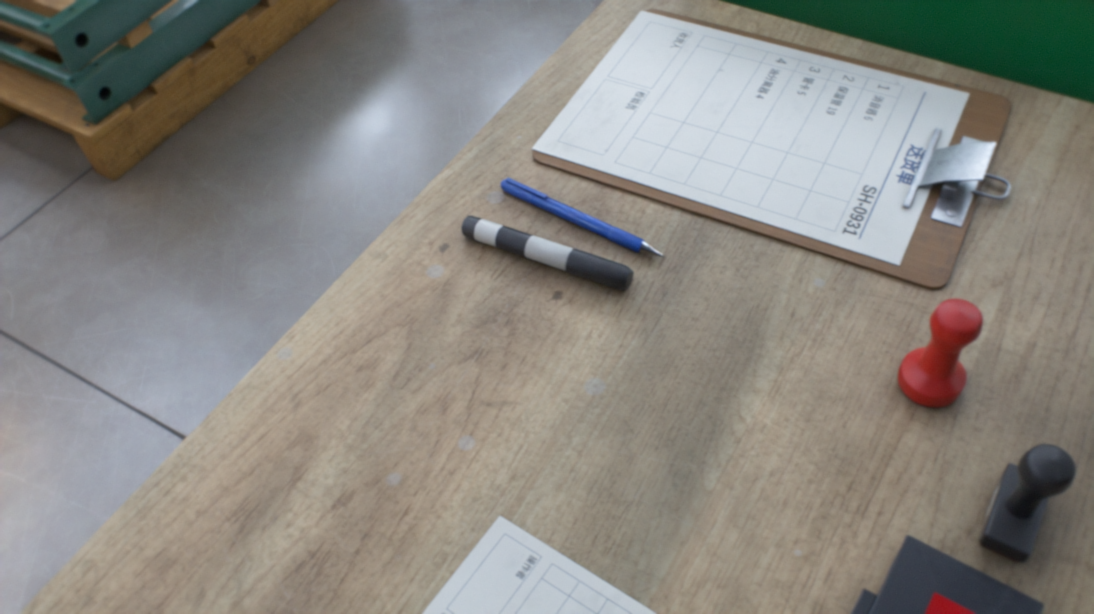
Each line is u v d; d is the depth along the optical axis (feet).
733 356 2.027
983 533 1.699
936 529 1.758
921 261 2.155
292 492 1.873
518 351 2.064
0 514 4.863
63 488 4.941
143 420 5.185
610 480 1.855
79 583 1.774
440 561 1.766
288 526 1.827
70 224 6.182
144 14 6.127
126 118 6.304
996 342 2.016
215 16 6.665
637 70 2.640
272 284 5.766
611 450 1.897
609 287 2.165
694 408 1.950
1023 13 2.626
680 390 1.979
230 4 6.741
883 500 1.800
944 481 1.818
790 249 2.211
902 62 2.625
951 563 1.650
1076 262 2.144
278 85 7.002
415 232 2.306
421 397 2.000
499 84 6.881
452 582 1.736
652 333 2.076
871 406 1.932
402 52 7.183
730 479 1.843
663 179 2.361
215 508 1.859
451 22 7.398
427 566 1.761
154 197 6.305
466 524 1.811
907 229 2.216
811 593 1.693
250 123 6.741
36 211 6.274
